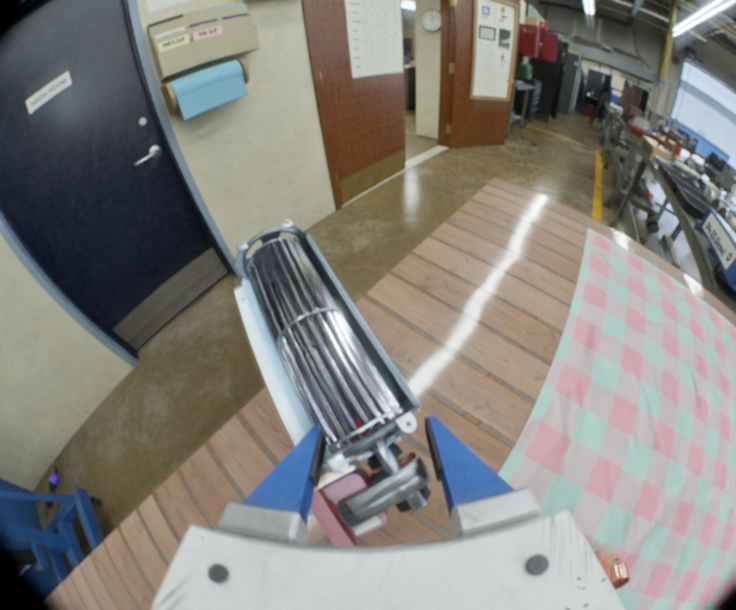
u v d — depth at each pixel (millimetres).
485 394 229
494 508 60
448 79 2312
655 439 157
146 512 137
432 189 2203
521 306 293
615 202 2126
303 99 1312
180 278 1328
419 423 216
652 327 248
